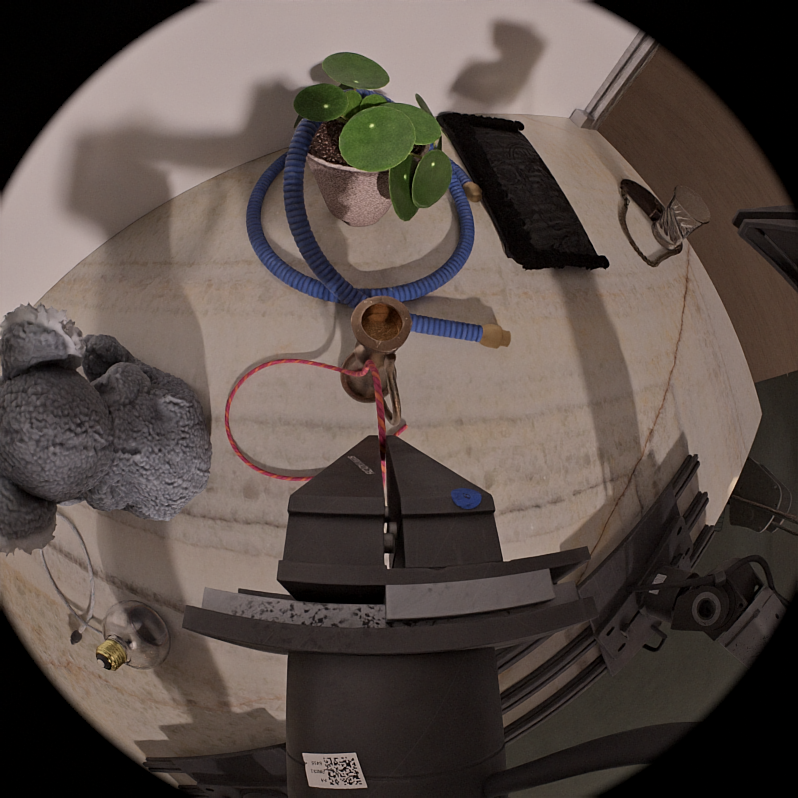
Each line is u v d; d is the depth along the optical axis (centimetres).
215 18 11.0
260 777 16.7
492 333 29.9
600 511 30.9
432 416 30.0
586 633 27.2
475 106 39.1
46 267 22.6
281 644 5.2
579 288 35.8
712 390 38.2
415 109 19.5
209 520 25.4
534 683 24.3
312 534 7.6
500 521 29.1
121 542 23.1
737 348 42.8
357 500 8.2
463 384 31.0
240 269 30.0
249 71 19.7
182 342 27.8
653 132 52.0
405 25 20.2
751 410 40.7
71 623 18.8
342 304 30.8
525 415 31.4
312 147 22.3
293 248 31.2
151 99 15.9
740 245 47.5
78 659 17.5
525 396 31.8
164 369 27.0
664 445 34.0
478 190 33.8
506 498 29.6
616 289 37.1
